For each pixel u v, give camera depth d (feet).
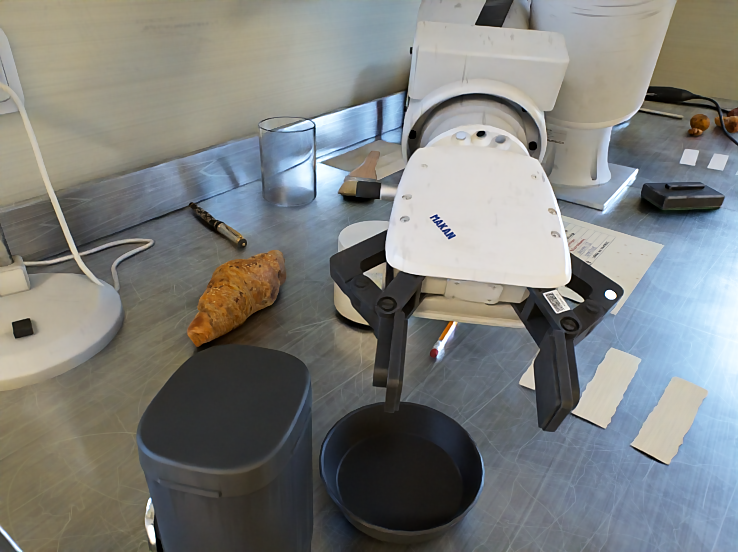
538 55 1.076
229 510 0.669
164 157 2.388
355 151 3.247
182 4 2.220
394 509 1.157
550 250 0.948
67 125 2.007
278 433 0.686
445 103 1.175
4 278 1.654
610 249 2.257
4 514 1.129
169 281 1.930
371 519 1.135
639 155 3.386
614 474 1.273
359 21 3.147
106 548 1.074
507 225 0.972
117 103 2.134
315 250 2.167
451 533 1.128
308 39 2.863
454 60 1.092
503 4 1.291
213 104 2.507
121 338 1.643
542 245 0.953
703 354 1.677
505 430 1.379
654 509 1.195
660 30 1.259
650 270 2.124
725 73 6.974
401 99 3.638
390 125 3.633
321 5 2.858
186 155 2.399
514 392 1.500
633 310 1.875
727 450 1.348
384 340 0.877
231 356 0.811
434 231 0.964
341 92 3.226
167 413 0.708
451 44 1.094
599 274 0.983
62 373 1.500
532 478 1.254
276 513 0.715
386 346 0.870
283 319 1.757
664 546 1.120
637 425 1.410
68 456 1.261
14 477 1.207
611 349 1.678
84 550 1.068
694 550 1.114
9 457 1.253
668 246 2.310
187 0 2.232
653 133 3.836
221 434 0.681
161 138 2.345
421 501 1.176
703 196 2.640
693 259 2.216
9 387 1.435
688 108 4.542
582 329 0.899
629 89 1.348
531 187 1.040
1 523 1.111
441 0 1.395
